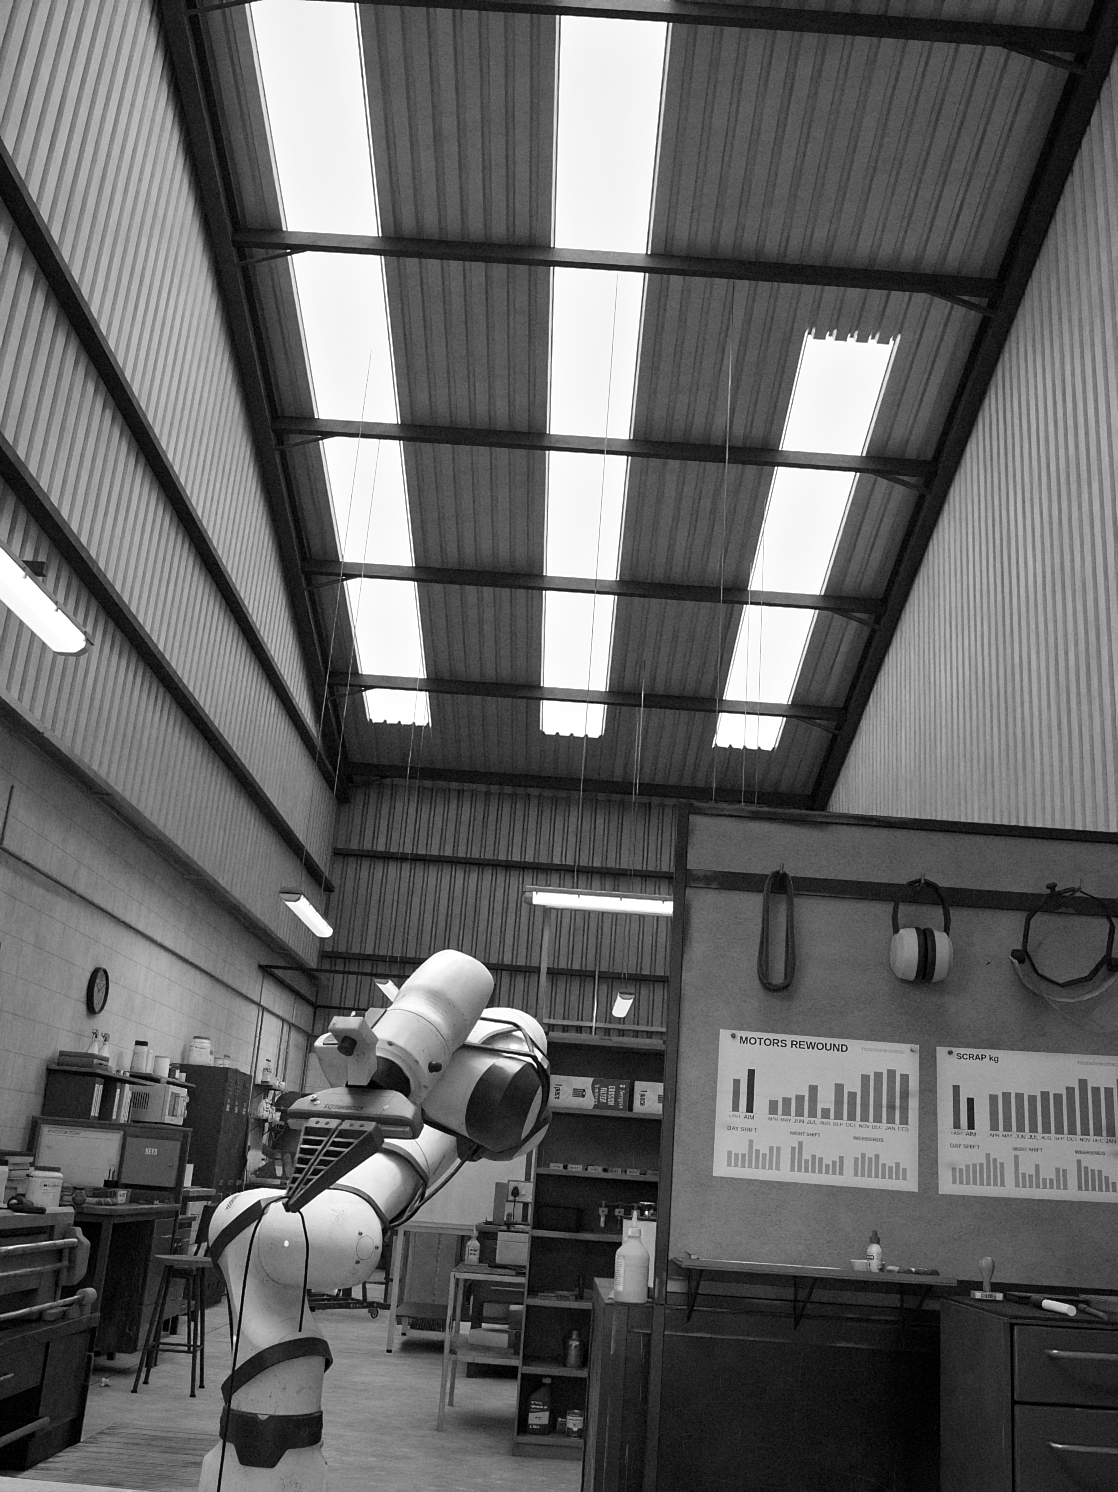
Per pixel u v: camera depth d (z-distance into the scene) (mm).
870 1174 2780
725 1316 2824
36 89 6964
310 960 16418
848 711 15230
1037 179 9523
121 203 8372
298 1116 1325
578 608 14207
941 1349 2422
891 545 13009
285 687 13392
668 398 11594
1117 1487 2022
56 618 4820
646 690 15330
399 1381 7581
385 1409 6667
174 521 9861
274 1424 1550
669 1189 2761
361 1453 5598
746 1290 2711
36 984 7800
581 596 14033
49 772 7780
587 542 13254
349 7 8864
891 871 2969
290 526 12823
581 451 11979
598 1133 6582
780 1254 2732
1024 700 9388
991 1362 2148
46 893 7860
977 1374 2212
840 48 8862
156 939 10046
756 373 11334
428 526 13202
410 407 11886
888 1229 2748
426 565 13755
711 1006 2879
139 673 9332
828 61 8945
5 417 6953
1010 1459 2051
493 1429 6359
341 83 9315
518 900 17124
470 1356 6310
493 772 17065
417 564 13706
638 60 9073
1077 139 8931
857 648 14404
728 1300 2699
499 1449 5901
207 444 10581
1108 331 8248
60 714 7962
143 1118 9271
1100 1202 2767
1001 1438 2072
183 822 10641
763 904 2901
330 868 17220
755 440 11939
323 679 14974
